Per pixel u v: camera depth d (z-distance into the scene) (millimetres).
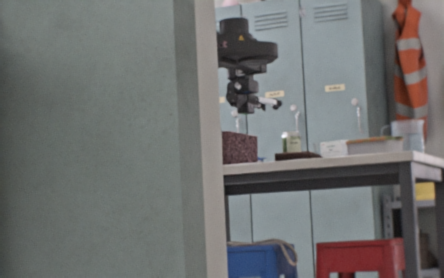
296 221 4827
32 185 1492
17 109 1509
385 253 3275
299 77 4862
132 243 1422
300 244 4813
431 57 5049
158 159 1414
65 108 1477
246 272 3344
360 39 4756
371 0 4958
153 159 1417
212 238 1484
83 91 1467
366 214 4698
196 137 1458
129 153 1432
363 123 4728
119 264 1428
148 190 1417
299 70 4865
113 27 1454
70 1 1484
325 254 3361
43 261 1477
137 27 1439
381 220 4810
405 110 4981
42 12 1502
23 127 1503
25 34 1511
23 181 1498
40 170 1488
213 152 1511
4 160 1513
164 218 1405
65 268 1462
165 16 1423
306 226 4806
